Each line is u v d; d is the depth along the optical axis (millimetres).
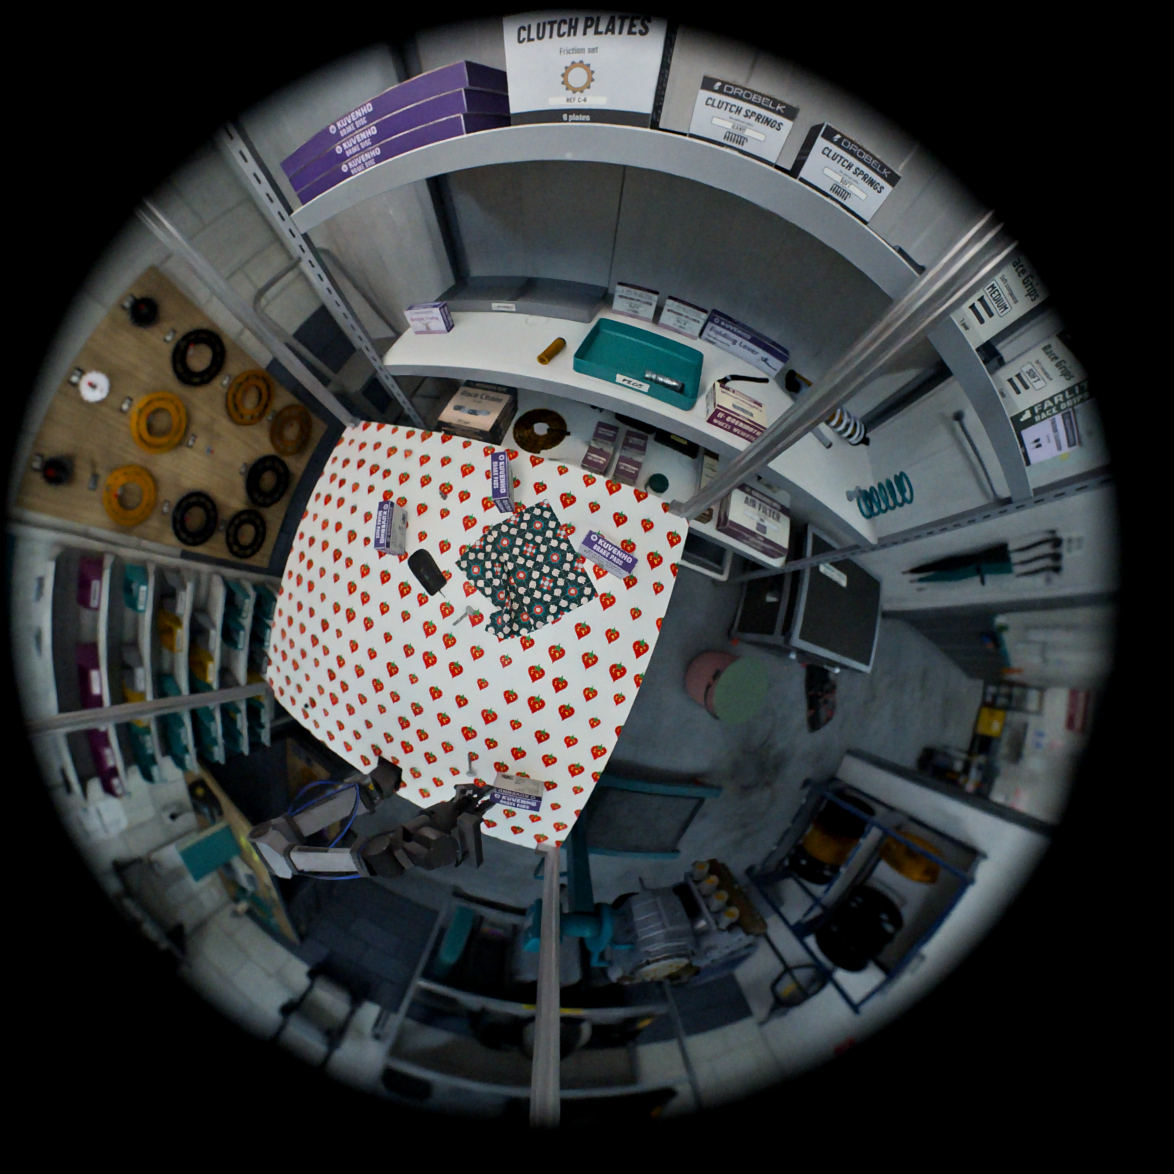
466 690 570
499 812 522
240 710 606
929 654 1274
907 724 1165
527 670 578
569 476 639
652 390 431
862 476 450
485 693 569
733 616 1360
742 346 445
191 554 428
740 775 1215
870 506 425
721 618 1359
